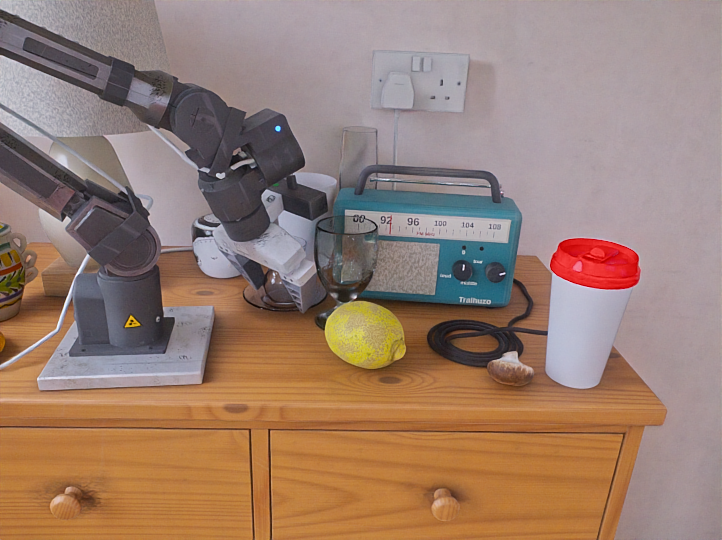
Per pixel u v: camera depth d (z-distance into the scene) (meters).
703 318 1.137
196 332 0.705
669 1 0.918
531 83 0.957
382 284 0.820
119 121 0.687
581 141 0.996
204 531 0.688
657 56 0.948
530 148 0.997
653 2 0.917
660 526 1.340
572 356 0.641
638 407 0.631
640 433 0.658
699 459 1.270
